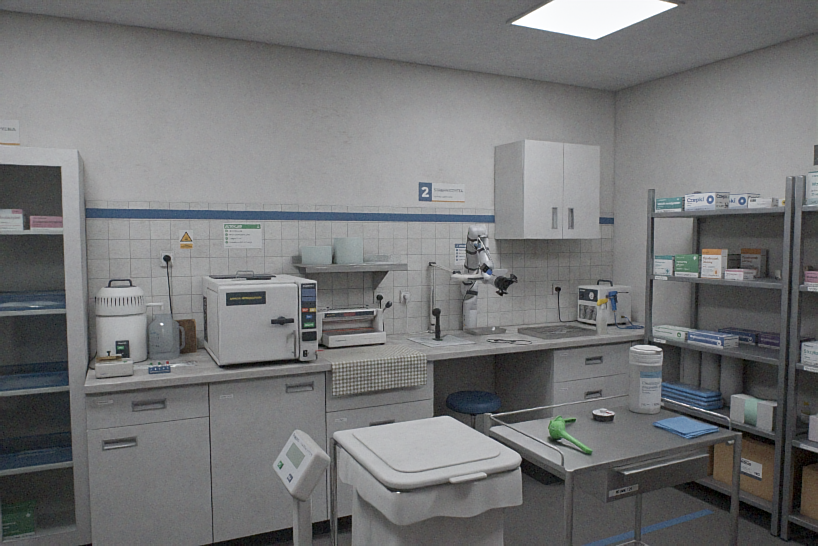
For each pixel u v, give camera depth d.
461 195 3.989
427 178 3.876
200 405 2.725
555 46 3.456
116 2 2.782
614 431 2.049
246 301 2.786
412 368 3.136
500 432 2.044
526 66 3.863
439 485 1.517
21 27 2.885
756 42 3.357
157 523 2.673
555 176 3.895
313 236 3.566
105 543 2.584
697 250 3.882
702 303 3.882
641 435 2.005
